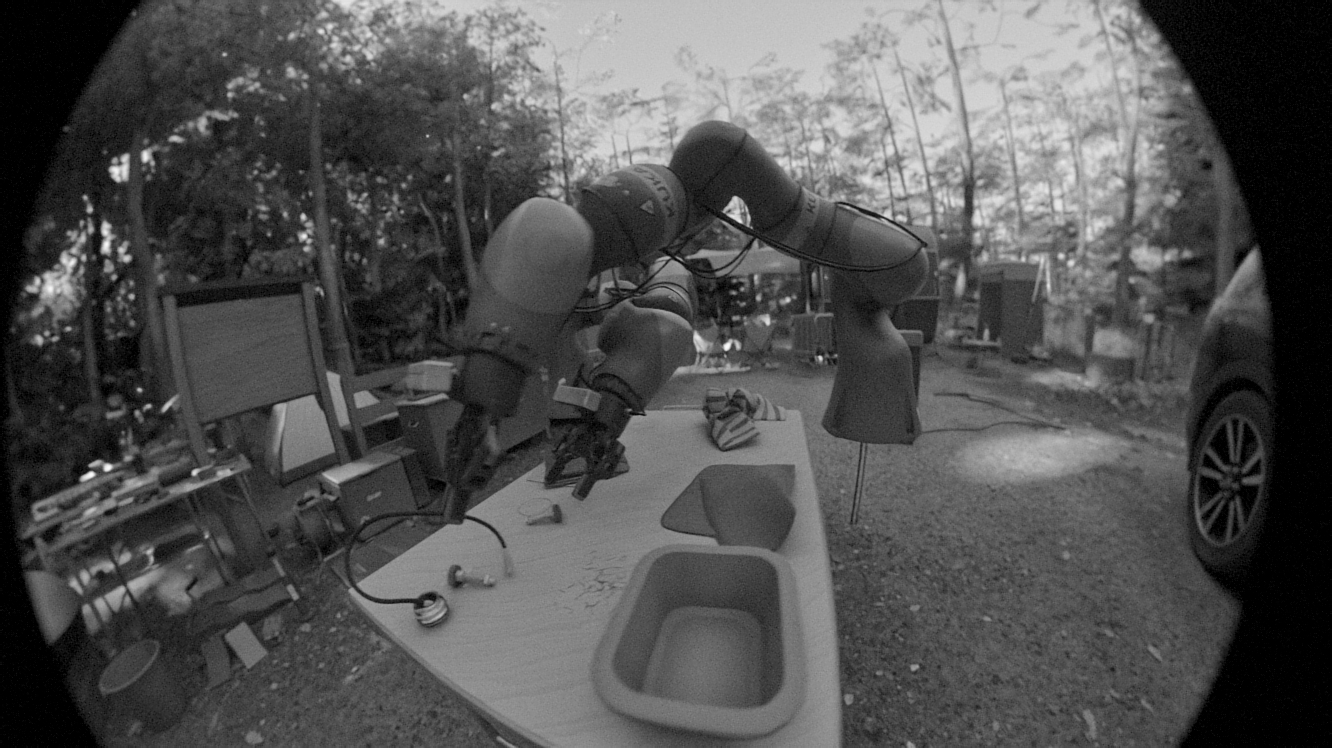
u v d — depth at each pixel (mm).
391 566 379
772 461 597
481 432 303
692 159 466
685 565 290
